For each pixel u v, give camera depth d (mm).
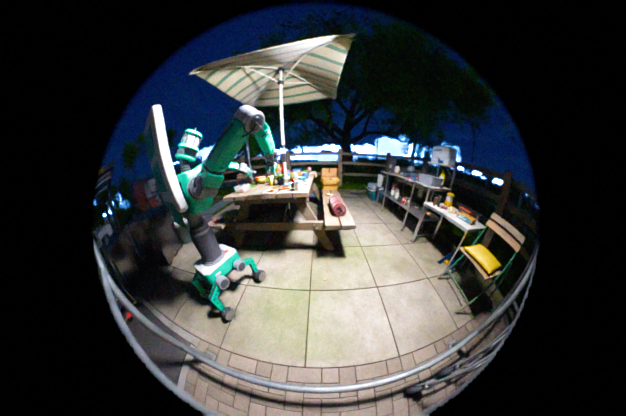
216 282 675
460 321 489
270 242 1637
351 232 1813
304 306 877
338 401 280
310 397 312
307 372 456
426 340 495
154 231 875
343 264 1270
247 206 1228
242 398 234
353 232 1811
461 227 741
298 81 1306
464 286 748
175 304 675
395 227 1892
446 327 510
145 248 820
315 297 949
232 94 1100
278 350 573
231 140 383
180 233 1437
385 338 600
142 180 2838
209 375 296
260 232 1864
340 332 686
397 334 604
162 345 283
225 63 537
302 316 802
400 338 572
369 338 622
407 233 1718
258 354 530
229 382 308
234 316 746
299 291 1001
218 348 496
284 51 565
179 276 974
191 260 1232
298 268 1239
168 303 651
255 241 1655
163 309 572
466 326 421
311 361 519
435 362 230
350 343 610
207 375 289
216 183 462
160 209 1023
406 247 1434
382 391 289
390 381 237
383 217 2230
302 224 1263
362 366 464
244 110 349
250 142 4809
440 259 1157
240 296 915
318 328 720
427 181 1200
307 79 1270
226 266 797
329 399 297
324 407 249
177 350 335
